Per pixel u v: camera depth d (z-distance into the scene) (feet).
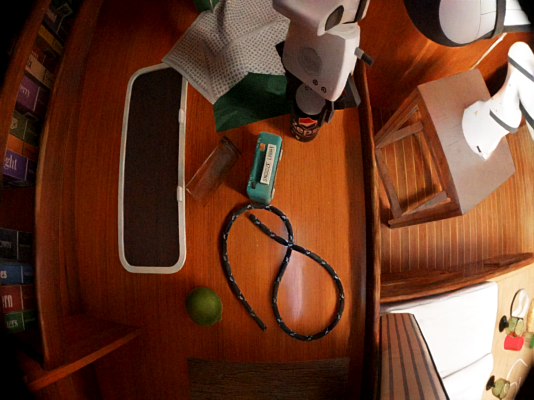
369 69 3.668
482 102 2.186
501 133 1.948
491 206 4.539
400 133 4.278
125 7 2.030
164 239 1.746
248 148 1.816
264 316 1.678
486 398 2.617
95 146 1.843
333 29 0.963
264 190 1.573
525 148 4.710
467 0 0.456
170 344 1.653
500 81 3.120
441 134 2.460
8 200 0.893
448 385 2.262
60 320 0.846
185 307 1.688
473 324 2.453
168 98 1.863
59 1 0.861
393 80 3.869
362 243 1.728
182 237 1.721
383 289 3.105
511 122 1.735
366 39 3.031
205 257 1.730
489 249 4.421
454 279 2.994
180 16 1.980
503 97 1.720
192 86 1.884
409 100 2.786
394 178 4.642
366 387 1.491
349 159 1.799
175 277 1.714
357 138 1.817
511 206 4.526
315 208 1.761
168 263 1.713
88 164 1.825
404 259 4.455
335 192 1.772
